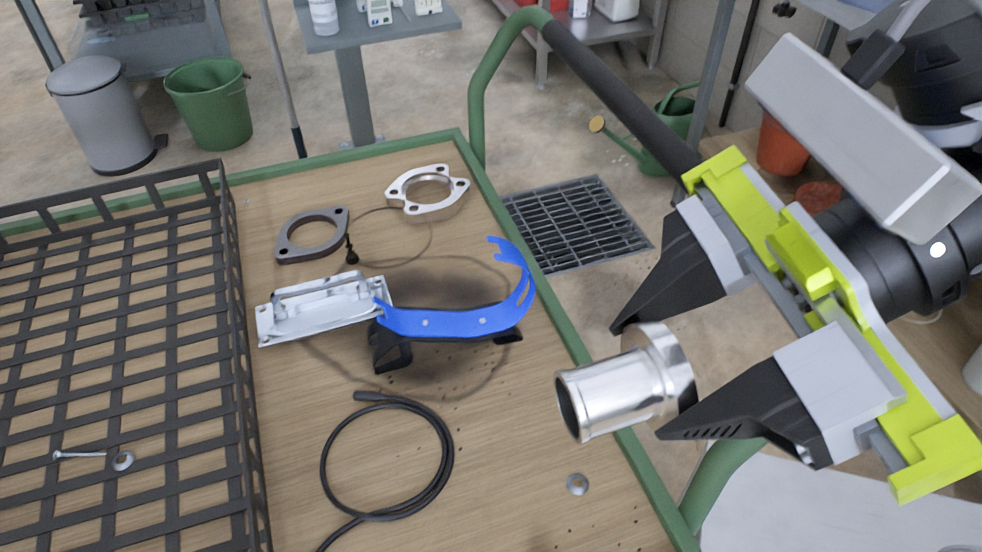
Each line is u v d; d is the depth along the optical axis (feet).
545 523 1.747
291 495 1.812
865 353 0.749
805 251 0.818
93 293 2.402
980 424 3.966
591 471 1.857
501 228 2.635
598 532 1.726
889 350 0.764
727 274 0.989
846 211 0.836
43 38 7.016
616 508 1.774
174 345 2.198
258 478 1.803
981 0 0.622
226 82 7.847
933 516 1.995
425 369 2.128
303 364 2.151
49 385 2.093
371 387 2.081
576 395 0.902
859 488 2.074
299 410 2.019
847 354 0.755
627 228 6.639
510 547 1.700
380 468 1.872
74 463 1.884
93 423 1.986
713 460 1.504
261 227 2.668
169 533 1.724
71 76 6.610
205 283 2.434
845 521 1.995
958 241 0.764
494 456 1.897
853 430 0.742
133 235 2.625
